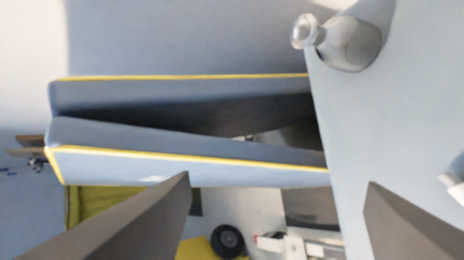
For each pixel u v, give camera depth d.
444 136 0.241
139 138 0.309
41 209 2.543
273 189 1.252
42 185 2.589
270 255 1.274
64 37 0.492
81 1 0.410
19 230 2.444
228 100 0.412
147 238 0.051
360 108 0.309
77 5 0.417
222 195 1.680
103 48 0.544
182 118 0.460
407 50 0.266
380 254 0.054
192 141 0.346
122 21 0.468
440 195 0.244
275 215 1.242
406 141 0.266
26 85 0.666
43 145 1.247
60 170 0.438
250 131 0.990
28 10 0.423
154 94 0.333
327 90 0.348
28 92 0.706
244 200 1.464
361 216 0.308
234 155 0.377
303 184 0.876
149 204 0.052
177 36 0.536
